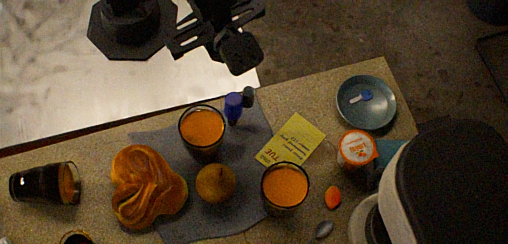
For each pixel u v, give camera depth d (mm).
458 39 2295
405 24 2309
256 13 795
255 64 730
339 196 1033
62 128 1145
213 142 956
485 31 2323
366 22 2302
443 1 2376
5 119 1147
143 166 991
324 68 2198
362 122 1102
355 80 1129
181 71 1213
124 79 1199
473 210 690
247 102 1018
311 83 1138
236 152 1067
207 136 960
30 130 1139
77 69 1205
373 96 1128
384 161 1044
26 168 1033
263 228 1009
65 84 1188
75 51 1224
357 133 1021
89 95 1180
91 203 1012
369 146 1012
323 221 1015
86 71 1204
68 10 1270
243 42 731
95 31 1237
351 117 1106
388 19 2315
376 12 2327
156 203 974
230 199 1028
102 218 1001
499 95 2191
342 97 1121
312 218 1021
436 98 2168
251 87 1009
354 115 1108
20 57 1212
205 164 1054
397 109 1123
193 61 1225
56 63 1209
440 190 699
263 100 1117
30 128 1141
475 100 2174
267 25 2269
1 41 1228
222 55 738
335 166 1066
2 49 1219
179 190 991
